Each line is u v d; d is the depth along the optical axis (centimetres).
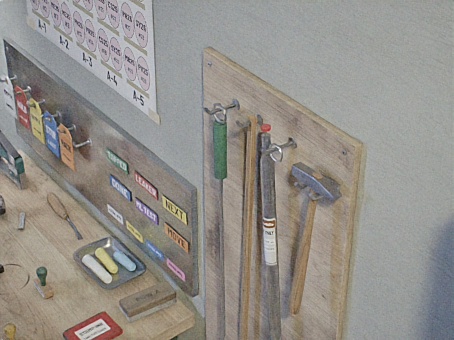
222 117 176.6
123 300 215.6
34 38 237.6
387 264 155.6
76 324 211.9
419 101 136.0
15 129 271.6
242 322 193.2
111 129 216.6
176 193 202.4
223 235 184.8
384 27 136.3
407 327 157.4
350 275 165.1
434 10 127.5
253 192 174.9
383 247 154.9
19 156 250.7
